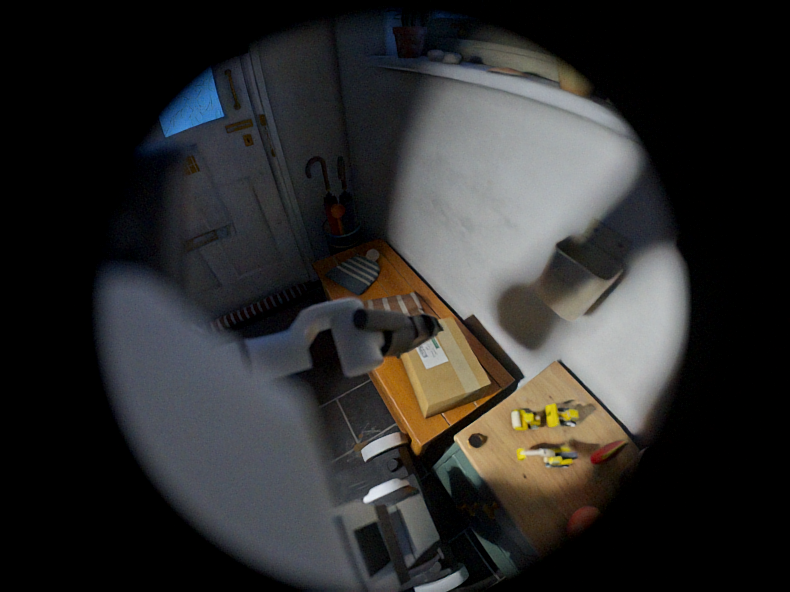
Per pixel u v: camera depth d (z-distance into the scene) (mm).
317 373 1404
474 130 627
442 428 786
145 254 100
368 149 1162
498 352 946
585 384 645
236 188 1214
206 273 1417
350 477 944
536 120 480
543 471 513
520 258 683
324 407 1286
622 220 422
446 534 936
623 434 542
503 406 610
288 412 65
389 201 1203
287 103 1067
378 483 922
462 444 560
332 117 1209
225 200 1222
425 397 721
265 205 1338
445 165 780
